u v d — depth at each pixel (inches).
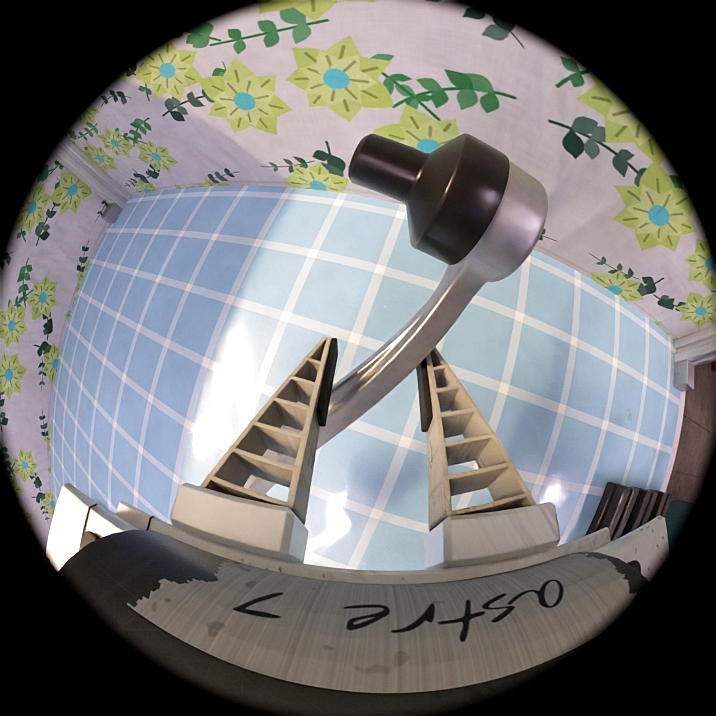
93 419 12.45
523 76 3.33
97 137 7.16
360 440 10.46
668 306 7.31
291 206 12.75
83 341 13.78
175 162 11.47
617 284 9.21
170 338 12.34
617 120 2.55
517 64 3.01
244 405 11.23
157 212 14.59
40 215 7.61
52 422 13.44
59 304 13.23
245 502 1.99
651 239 5.39
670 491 29.17
